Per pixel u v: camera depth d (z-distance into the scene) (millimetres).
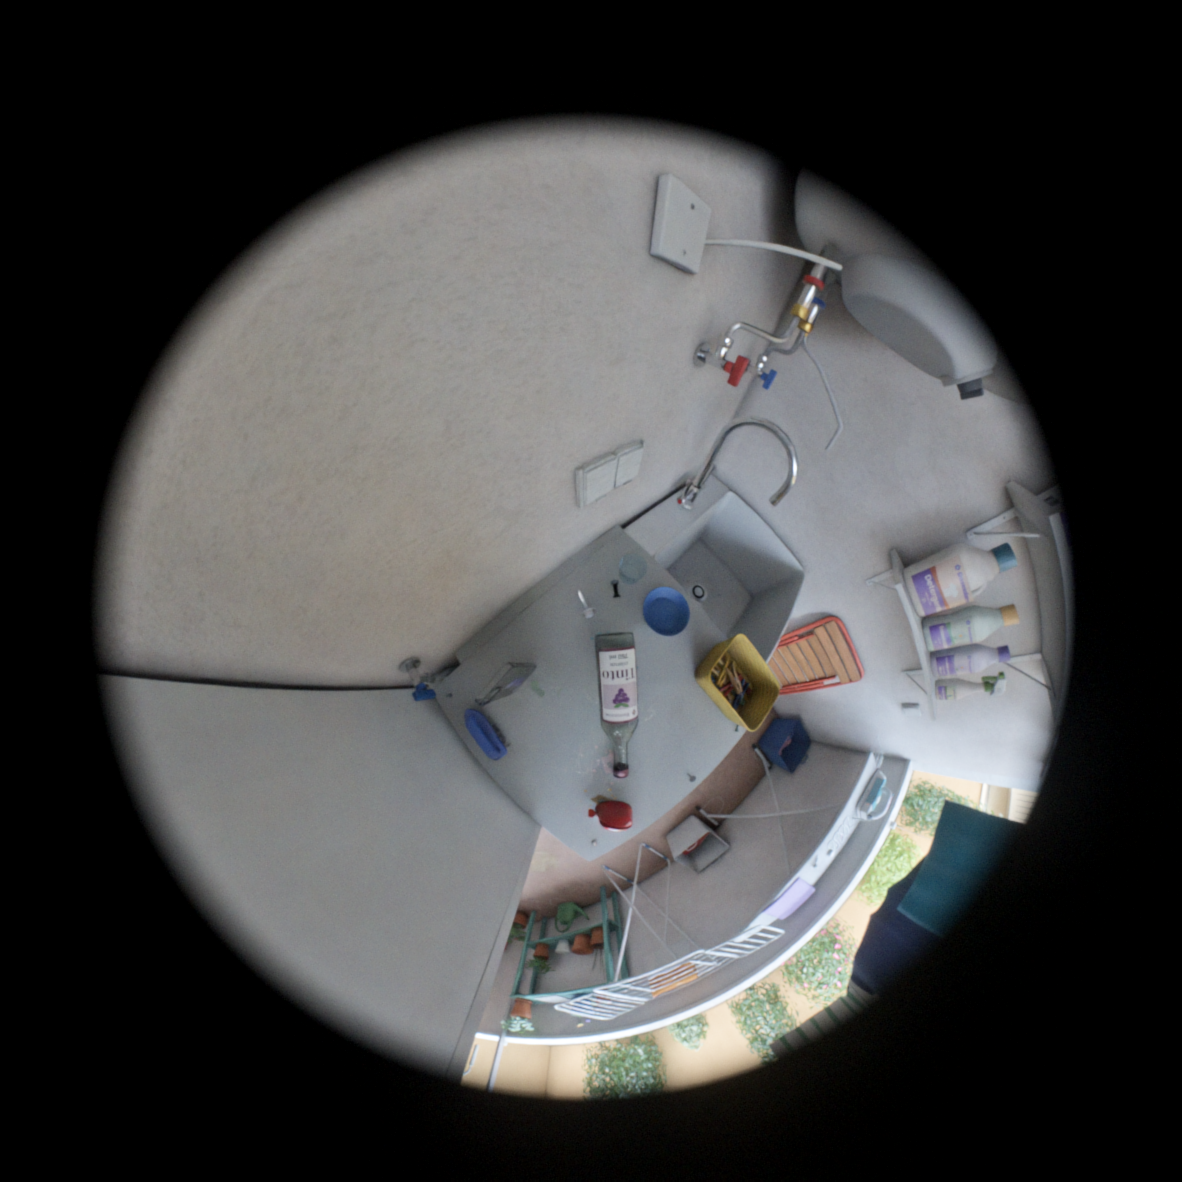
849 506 259
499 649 435
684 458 453
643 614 429
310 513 67
